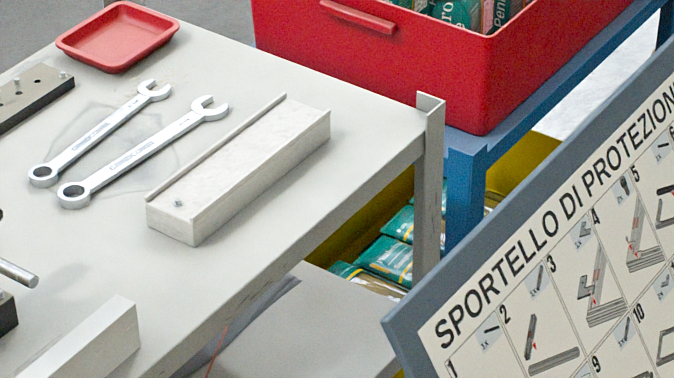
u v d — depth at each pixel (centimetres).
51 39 348.8
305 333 176.9
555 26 195.4
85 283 141.0
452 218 191.2
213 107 164.0
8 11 359.1
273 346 175.2
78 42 173.6
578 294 114.6
